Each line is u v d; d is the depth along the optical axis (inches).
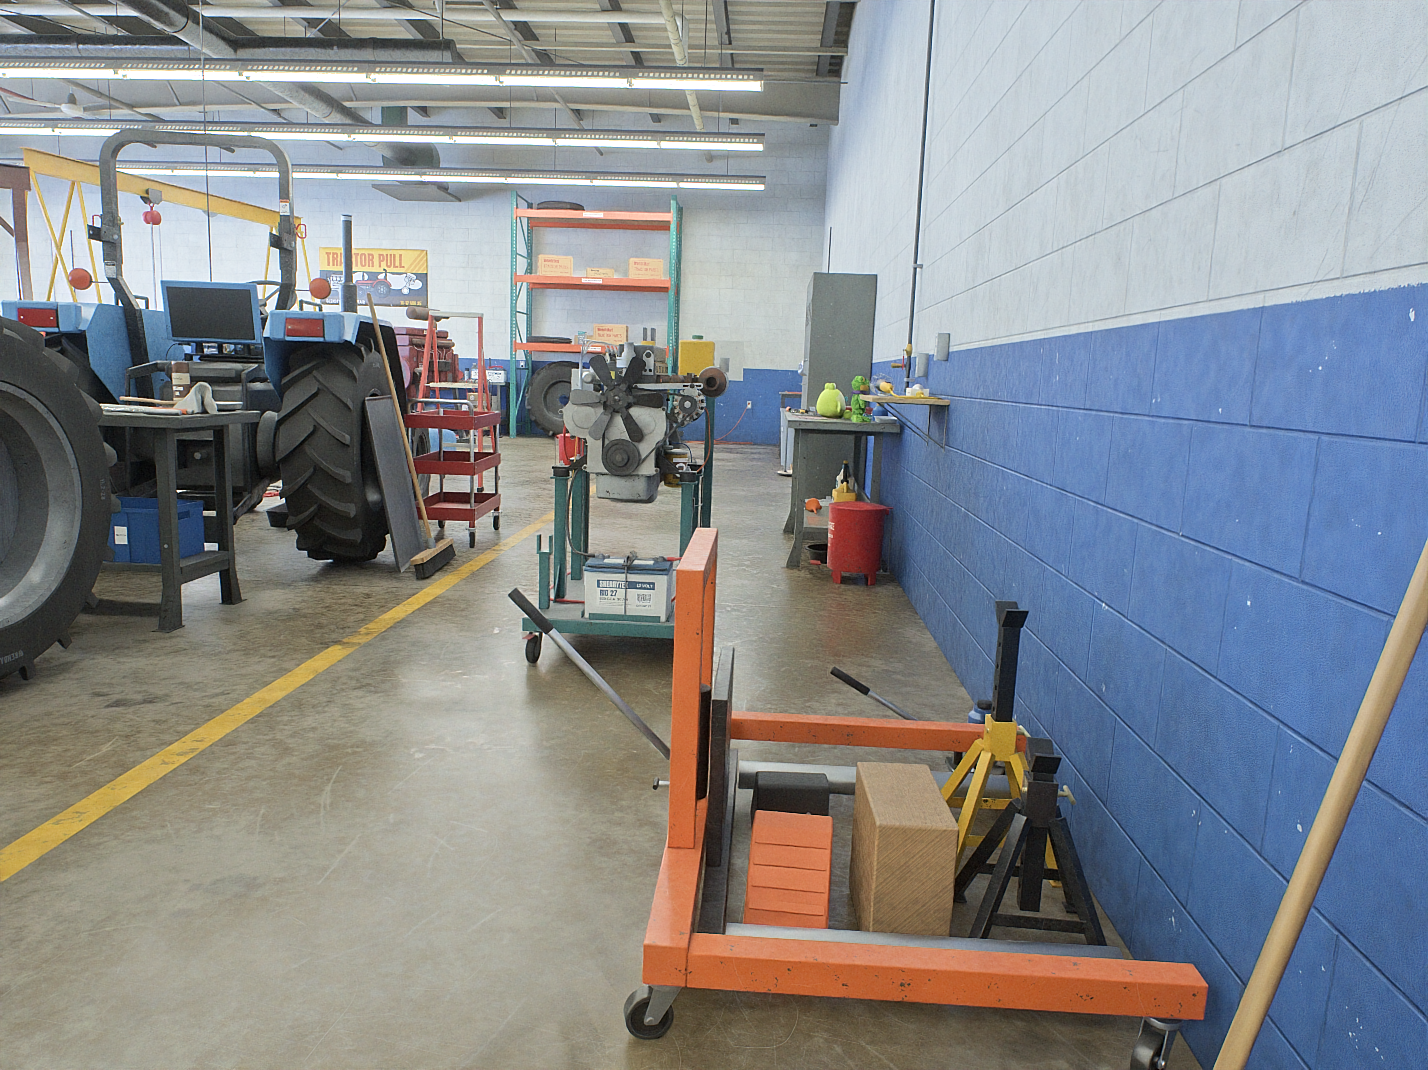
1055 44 106.73
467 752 108.78
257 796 95.68
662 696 130.27
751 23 459.32
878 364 268.75
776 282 619.03
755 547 247.04
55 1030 61.28
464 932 74.06
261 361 210.96
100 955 69.22
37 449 126.19
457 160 617.51
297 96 437.12
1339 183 51.30
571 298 627.67
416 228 625.80
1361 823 46.99
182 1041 60.85
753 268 618.41
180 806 92.84
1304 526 53.29
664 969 60.91
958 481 150.04
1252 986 38.54
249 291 195.59
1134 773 75.52
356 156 620.49
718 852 75.67
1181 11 72.88
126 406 150.20
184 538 160.61
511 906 77.93
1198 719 65.03
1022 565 110.98
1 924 72.40
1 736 107.78
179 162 559.06
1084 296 93.10
